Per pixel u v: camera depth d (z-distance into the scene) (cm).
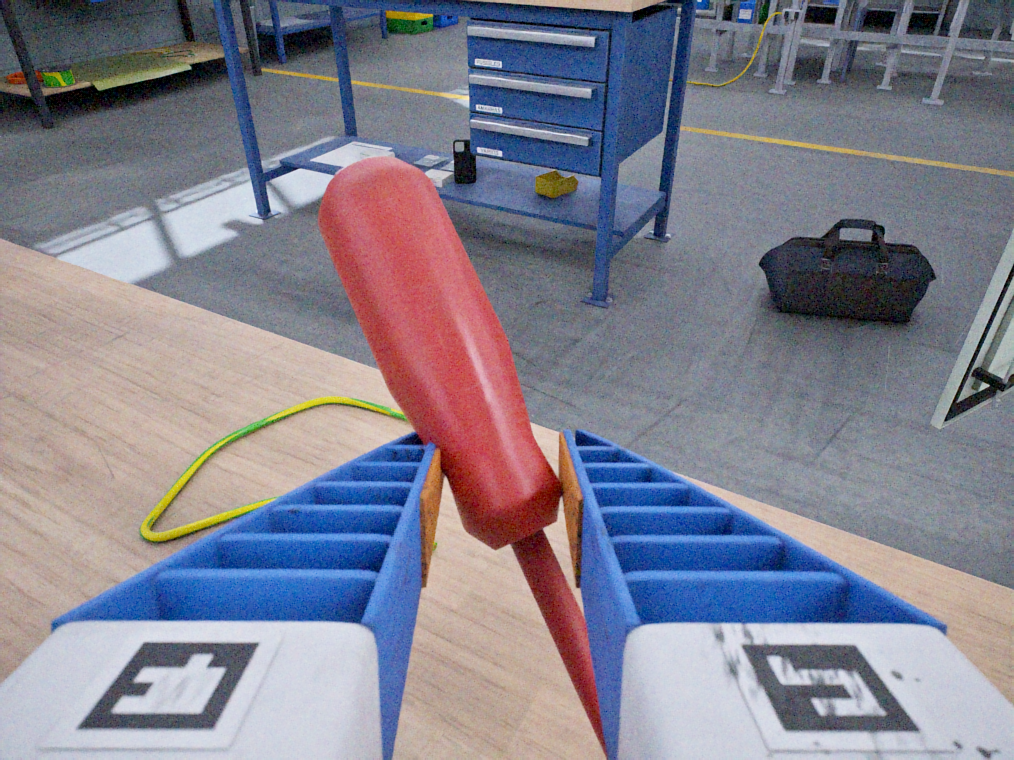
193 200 306.2
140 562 26.7
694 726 7.0
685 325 217.4
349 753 7.1
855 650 8.1
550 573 15.9
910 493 156.6
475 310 16.5
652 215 253.7
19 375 37.1
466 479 15.8
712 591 9.9
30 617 24.7
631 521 12.3
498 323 17.2
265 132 392.9
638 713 7.8
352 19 602.3
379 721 8.9
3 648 23.7
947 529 147.7
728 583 9.9
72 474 30.8
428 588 25.7
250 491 29.9
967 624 24.4
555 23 192.4
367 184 16.8
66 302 43.7
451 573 26.3
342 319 220.7
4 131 395.1
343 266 17.1
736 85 487.2
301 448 32.2
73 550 27.2
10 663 23.2
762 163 347.1
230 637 8.2
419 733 21.3
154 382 36.5
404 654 11.2
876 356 202.8
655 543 11.1
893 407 182.7
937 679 7.7
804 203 302.5
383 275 16.4
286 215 291.8
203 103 447.1
